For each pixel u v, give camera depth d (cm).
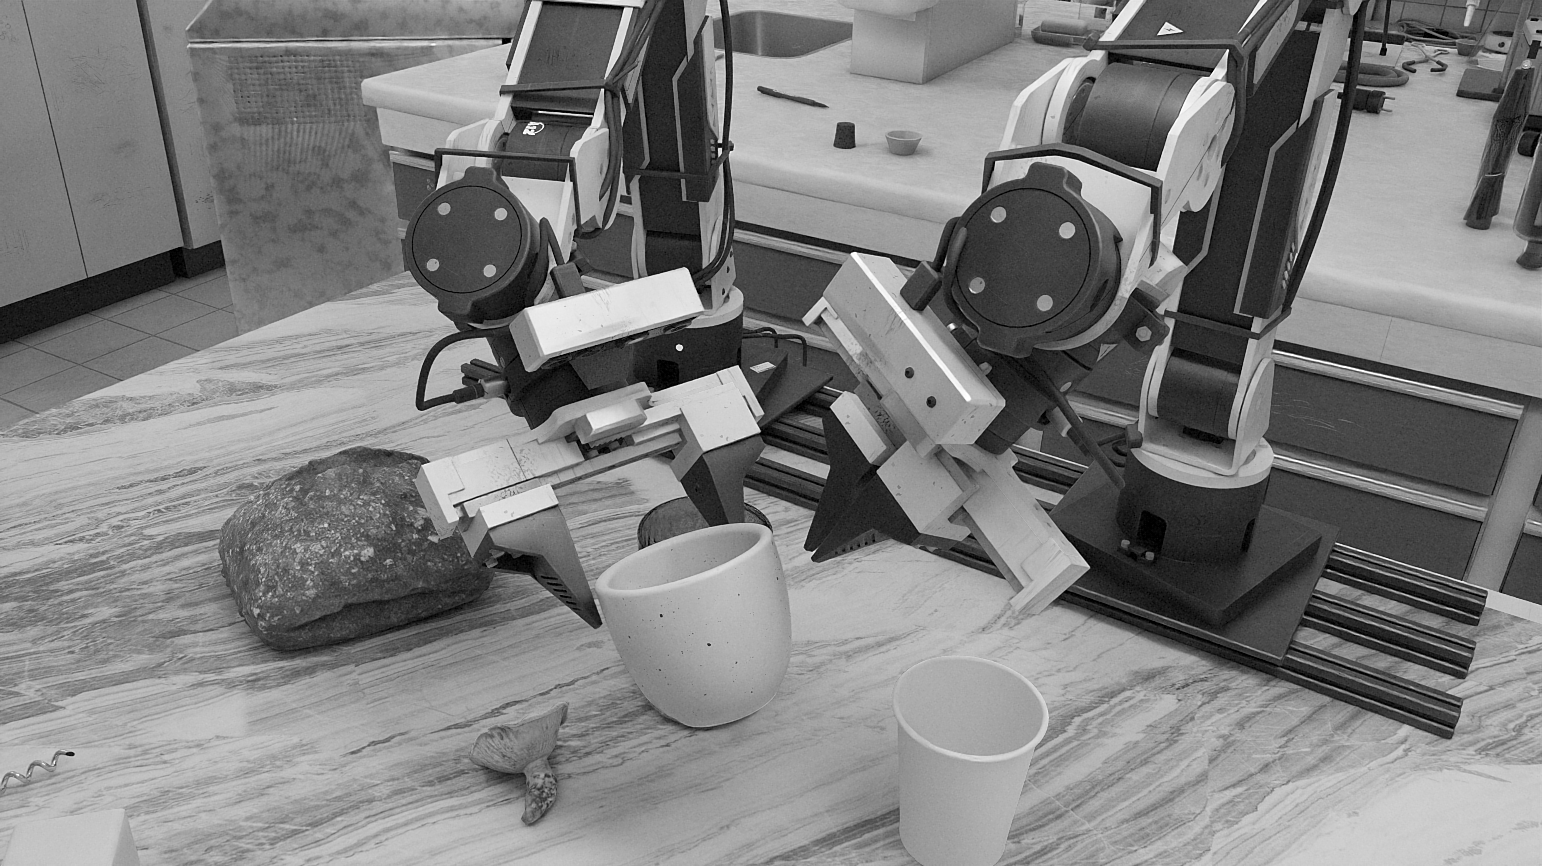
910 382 50.6
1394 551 152.7
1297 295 143.8
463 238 60.0
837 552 61.4
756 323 185.3
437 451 104.4
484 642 82.6
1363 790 73.5
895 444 59.3
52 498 96.0
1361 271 141.2
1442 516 148.2
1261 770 74.6
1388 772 74.8
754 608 58.8
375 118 242.5
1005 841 67.7
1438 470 146.4
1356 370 145.9
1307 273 142.4
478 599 86.7
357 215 250.3
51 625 82.6
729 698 59.2
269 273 251.5
